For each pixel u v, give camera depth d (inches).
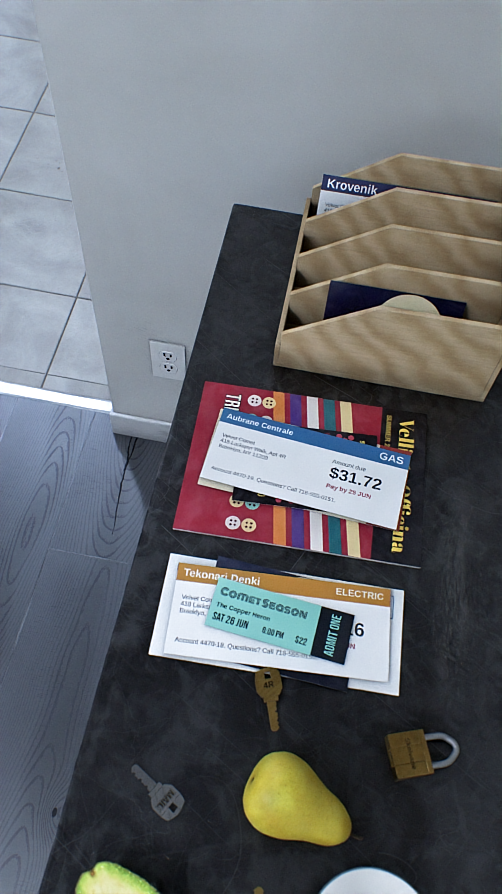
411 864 27.00
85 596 65.40
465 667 30.43
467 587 32.07
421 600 31.71
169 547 32.40
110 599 65.35
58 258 83.91
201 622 30.67
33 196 88.33
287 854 26.99
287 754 26.79
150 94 42.11
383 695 29.77
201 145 44.27
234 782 28.04
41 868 55.50
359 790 28.08
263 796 25.61
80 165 47.16
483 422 36.12
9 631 63.70
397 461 34.50
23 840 56.32
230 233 41.42
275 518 33.08
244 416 35.35
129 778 27.97
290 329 35.06
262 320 38.59
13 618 64.24
